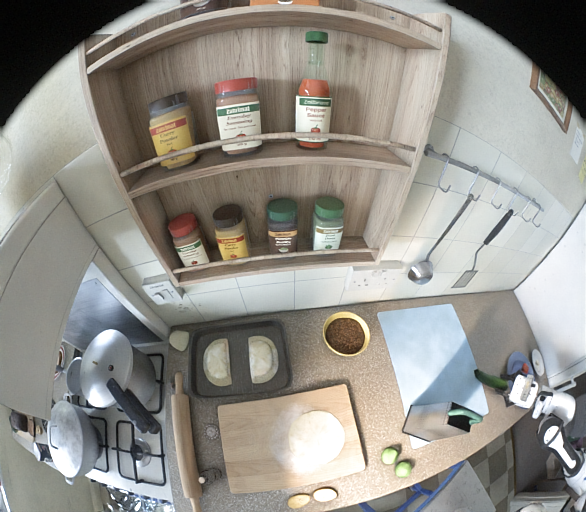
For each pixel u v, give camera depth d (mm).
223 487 445
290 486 440
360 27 61
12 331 107
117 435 507
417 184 329
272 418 525
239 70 136
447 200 357
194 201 314
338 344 605
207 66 118
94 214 260
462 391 564
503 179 270
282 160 215
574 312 381
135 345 666
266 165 218
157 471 482
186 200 308
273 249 379
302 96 159
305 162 221
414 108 161
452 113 179
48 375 174
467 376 588
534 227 386
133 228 325
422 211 390
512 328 682
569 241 343
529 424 1160
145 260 406
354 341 616
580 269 310
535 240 444
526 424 1169
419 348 640
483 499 403
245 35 83
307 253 374
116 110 109
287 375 600
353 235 444
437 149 252
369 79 154
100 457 463
